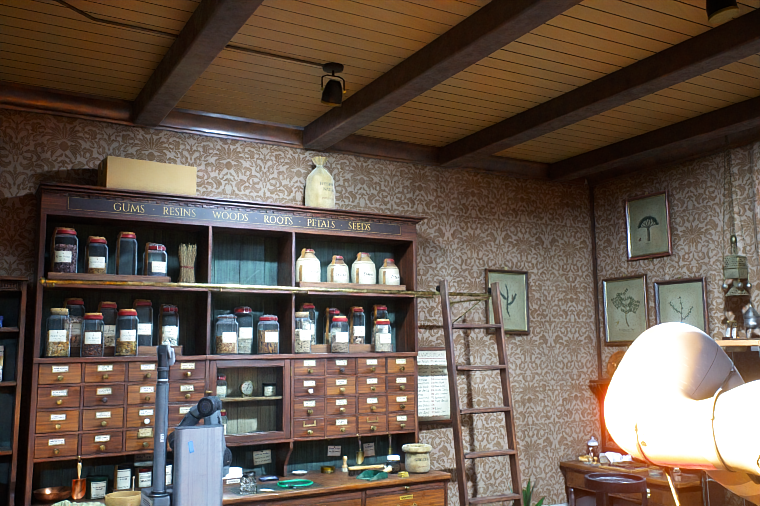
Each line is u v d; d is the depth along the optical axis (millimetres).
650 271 5200
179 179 3925
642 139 4720
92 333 3615
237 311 4124
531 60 3500
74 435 3532
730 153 4385
